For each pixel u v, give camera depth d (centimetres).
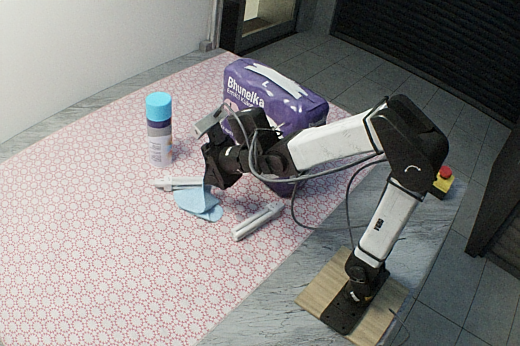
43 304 66.7
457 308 172.7
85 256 77.2
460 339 159.5
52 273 72.4
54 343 61.4
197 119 117.0
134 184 94.6
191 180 95.4
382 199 61.3
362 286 70.2
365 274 68.5
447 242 204.7
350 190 103.8
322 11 379.0
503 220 174.9
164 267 79.1
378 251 65.3
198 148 107.6
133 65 128.3
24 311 64.4
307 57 342.9
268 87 85.4
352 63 348.9
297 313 75.8
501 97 310.9
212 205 91.2
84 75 112.9
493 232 182.1
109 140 105.0
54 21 92.5
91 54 110.7
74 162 96.8
